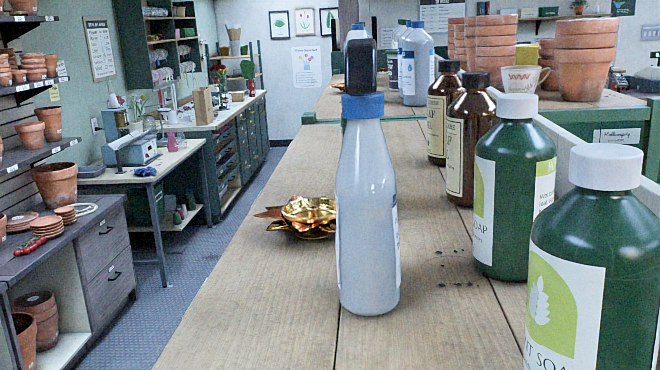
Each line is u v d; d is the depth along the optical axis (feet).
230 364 1.381
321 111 5.052
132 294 11.941
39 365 9.165
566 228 0.970
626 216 0.942
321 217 2.065
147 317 11.255
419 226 2.203
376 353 1.393
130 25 14.746
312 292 1.721
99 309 10.261
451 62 2.891
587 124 16.073
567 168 2.378
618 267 0.921
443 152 2.982
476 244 1.748
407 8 23.618
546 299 1.013
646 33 23.164
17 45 10.550
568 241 0.956
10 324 7.872
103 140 13.920
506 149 1.586
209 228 15.973
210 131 15.414
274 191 2.762
